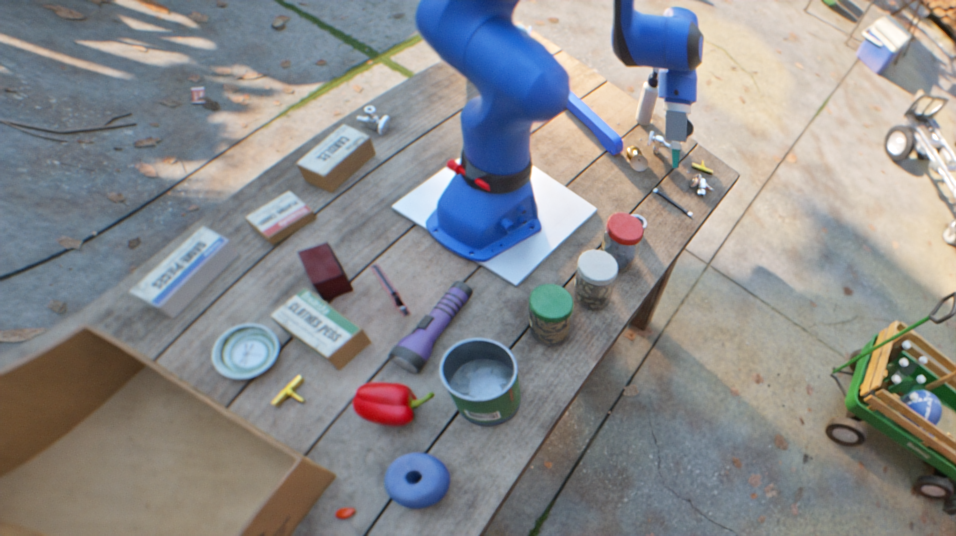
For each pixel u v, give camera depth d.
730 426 1.845
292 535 0.536
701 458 1.738
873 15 4.038
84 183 0.921
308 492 0.532
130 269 0.941
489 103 0.555
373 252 0.688
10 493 0.377
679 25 0.744
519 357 0.771
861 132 3.109
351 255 0.668
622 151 1.019
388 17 1.558
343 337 0.596
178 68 1.099
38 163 0.886
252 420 0.542
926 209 3.217
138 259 0.957
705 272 2.015
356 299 0.657
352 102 1.406
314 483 0.536
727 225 2.170
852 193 2.796
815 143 2.771
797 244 2.382
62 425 0.404
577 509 1.457
